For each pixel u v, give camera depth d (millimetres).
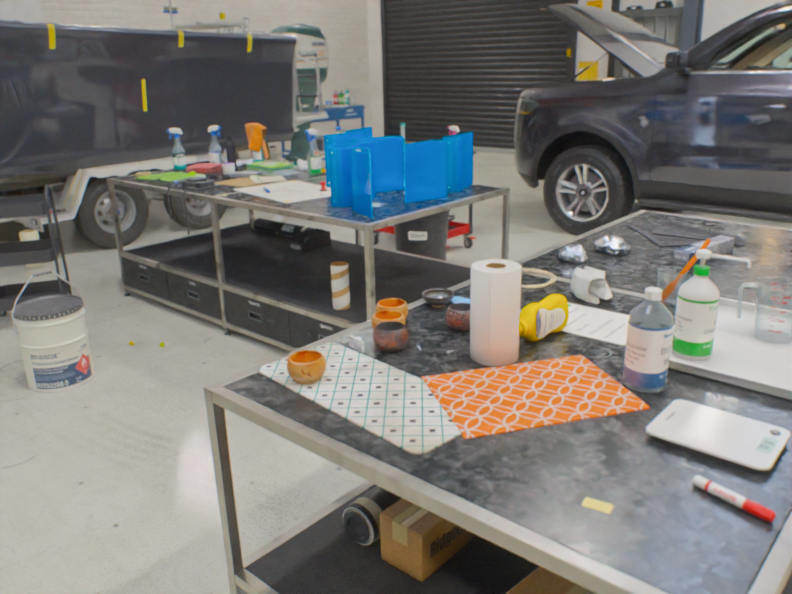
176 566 2188
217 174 4613
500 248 5815
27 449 2884
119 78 5739
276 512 2448
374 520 1747
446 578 1662
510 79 11333
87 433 3005
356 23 12876
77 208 5694
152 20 9914
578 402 1435
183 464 2757
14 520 2423
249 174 4397
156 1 9900
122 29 5600
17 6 5203
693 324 1585
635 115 5474
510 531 1050
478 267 1588
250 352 3826
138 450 2864
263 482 2627
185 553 2247
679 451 1251
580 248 2440
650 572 956
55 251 4209
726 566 962
